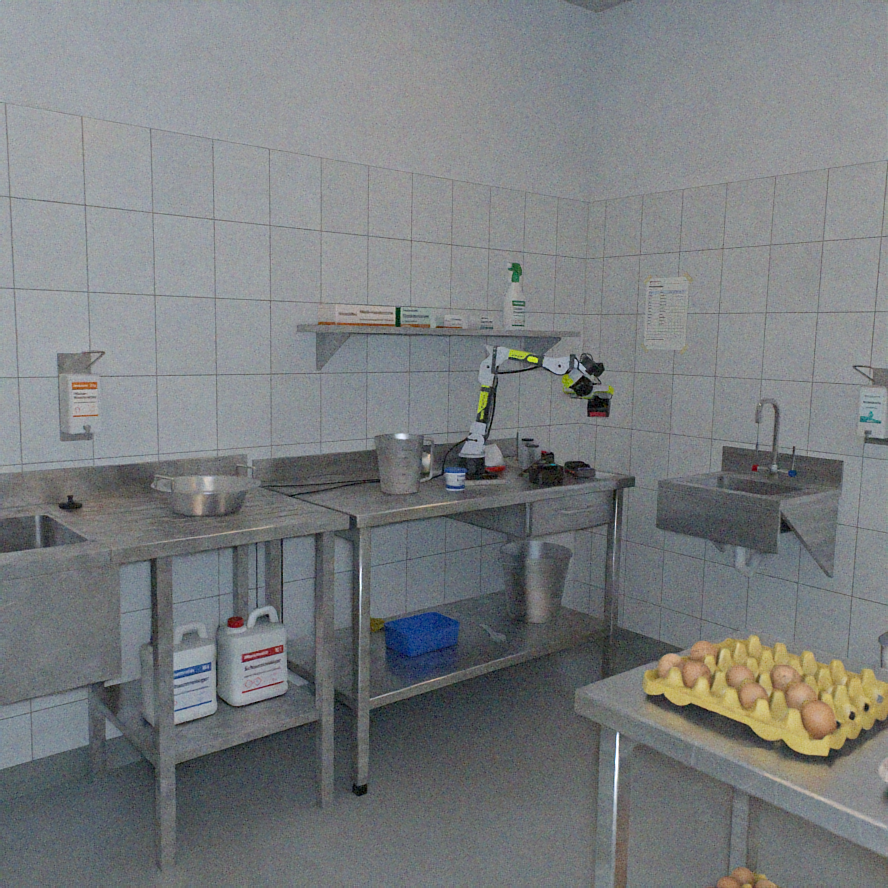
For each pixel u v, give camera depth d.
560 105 3.721
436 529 3.535
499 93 3.497
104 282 2.600
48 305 2.508
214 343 2.840
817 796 1.078
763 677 1.331
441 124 3.330
